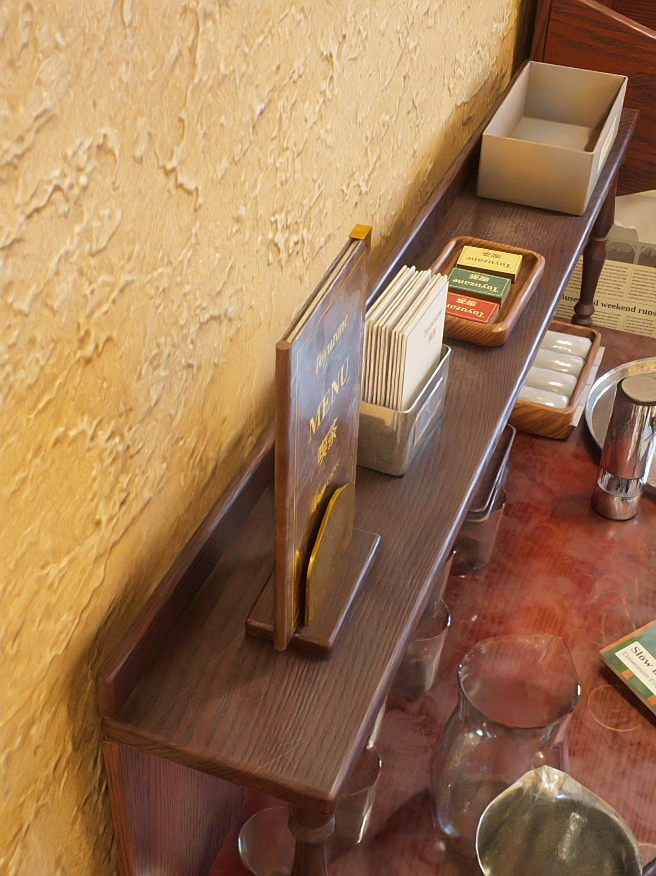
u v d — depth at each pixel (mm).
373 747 1090
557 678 1160
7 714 648
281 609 715
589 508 1358
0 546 596
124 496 722
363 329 741
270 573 811
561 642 1197
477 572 1271
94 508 687
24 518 612
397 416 857
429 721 1115
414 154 1168
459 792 1055
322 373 670
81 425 646
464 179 1253
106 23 567
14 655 639
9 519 598
